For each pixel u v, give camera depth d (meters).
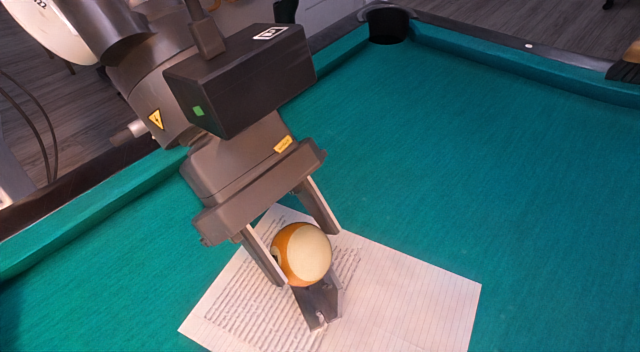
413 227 0.490
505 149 0.587
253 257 0.292
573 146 0.585
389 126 0.640
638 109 0.635
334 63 0.761
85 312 0.426
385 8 0.889
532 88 0.701
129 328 0.411
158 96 0.236
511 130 0.618
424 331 0.395
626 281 0.426
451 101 0.683
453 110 0.663
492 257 0.454
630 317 0.399
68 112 2.020
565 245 0.461
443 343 0.386
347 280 0.440
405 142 0.609
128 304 0.431
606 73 0.650
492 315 0.404
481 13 2.676
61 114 2.009
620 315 0.400
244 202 0.260
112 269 0.465
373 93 0.713
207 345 0.395
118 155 0.555
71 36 0.250
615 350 0.377
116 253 0.481
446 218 0.498
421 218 0.499
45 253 0.470
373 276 0.442
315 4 2.323
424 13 0.860
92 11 0.200
